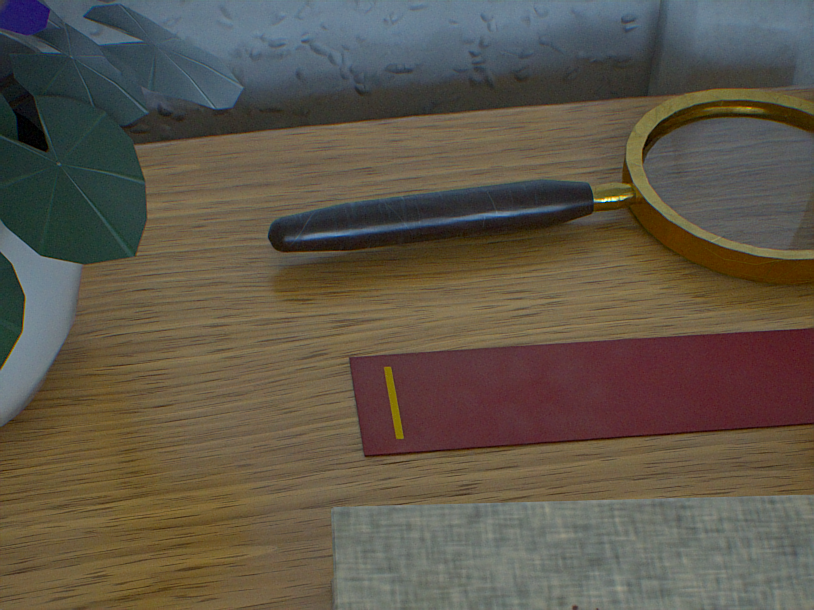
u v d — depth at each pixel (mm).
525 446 495
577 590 426
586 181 574
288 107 640
